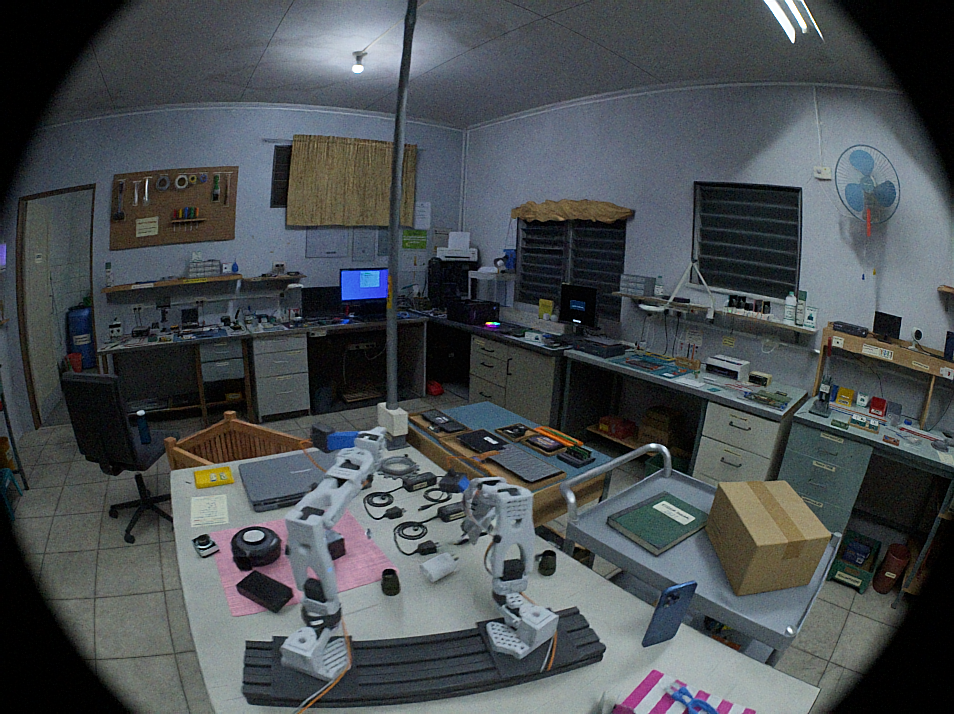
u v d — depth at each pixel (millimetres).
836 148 1775
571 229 3644
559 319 3455
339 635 658
